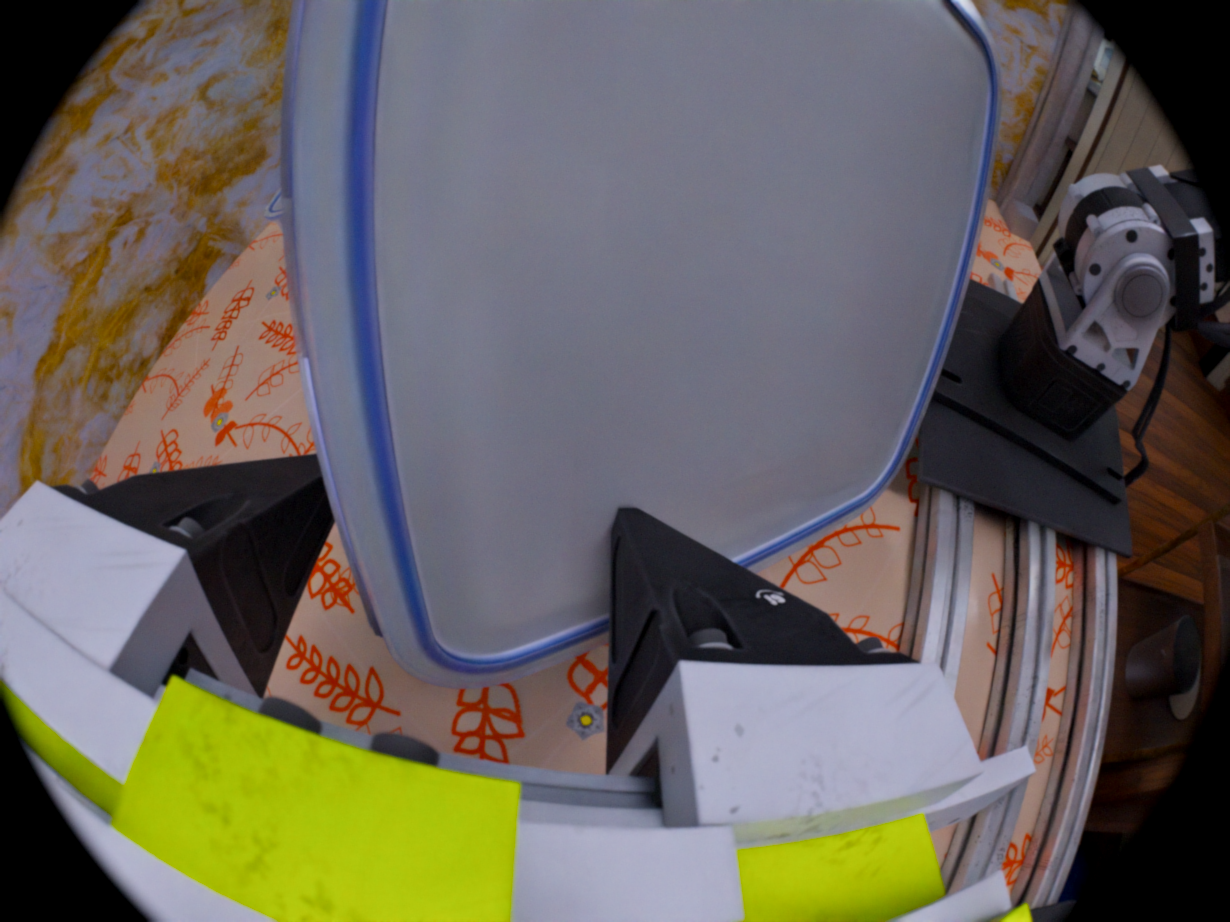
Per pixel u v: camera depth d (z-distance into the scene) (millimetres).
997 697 216
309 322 57
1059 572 256
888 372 154
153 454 344
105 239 282
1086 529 233
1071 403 234
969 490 256
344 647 266
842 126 87
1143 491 979
